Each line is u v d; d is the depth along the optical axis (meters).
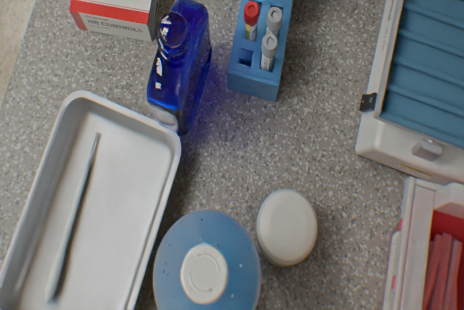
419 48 0.673
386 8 0.764
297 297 0.698
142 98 0.755
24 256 0.702
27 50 0.770
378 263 0.706
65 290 0.699
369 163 0.734
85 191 0.726
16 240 0.680
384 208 0.722
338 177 0.731
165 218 0.719
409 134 0.687
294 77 0.761
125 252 0.709
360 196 0.725
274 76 0.709
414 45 0.674
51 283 0.686
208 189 0.727
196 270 0.461
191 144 0.741
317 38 0.773
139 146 0.739
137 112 0.750
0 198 0.726
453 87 0.662
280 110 0.750
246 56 0.748
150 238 0.680
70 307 0.695
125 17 0.727
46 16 0.781
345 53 0.768
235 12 0.782
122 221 0.718
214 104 0.753
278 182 0.729
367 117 0.721
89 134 0.743
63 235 0.703
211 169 0.733
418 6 0.679
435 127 0.651
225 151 0.738
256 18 0.669
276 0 0.732
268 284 0.701
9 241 0.714
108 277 0.702
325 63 0.765
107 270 0.704
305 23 0.778
